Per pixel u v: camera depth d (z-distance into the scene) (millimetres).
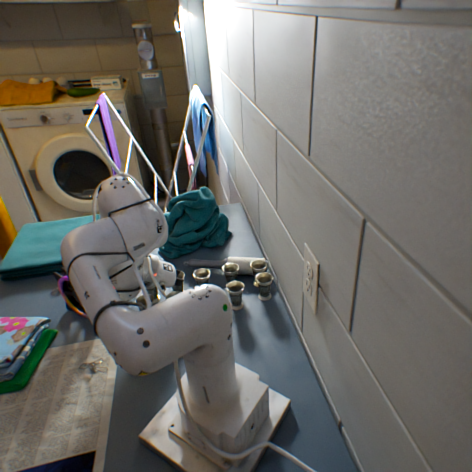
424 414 412
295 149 703
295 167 715
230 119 1429
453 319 340
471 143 291
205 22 1741
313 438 670
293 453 651
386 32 379
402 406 455
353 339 565
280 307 944
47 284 1082
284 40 681
